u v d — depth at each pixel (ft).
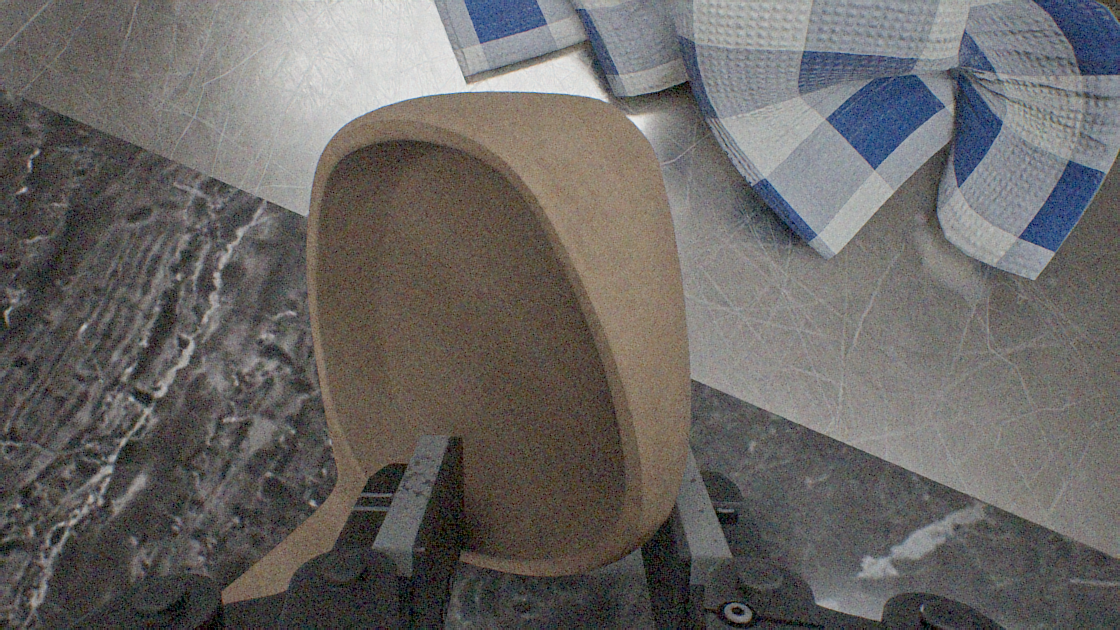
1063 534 0.487
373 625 0.254
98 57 0.637
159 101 0.622
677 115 0.575
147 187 0.595
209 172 0.604
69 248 0.590
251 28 0.629
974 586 0.476
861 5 0.407
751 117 0.488
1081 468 0.494
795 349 0.528
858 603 0.481
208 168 0.604
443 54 0.606
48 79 0.637
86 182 0.602
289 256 0.571
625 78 0.560
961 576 0.478
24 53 0.646
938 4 0.402
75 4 0.651
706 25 0.440
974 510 0.486
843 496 0.496
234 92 0.617
